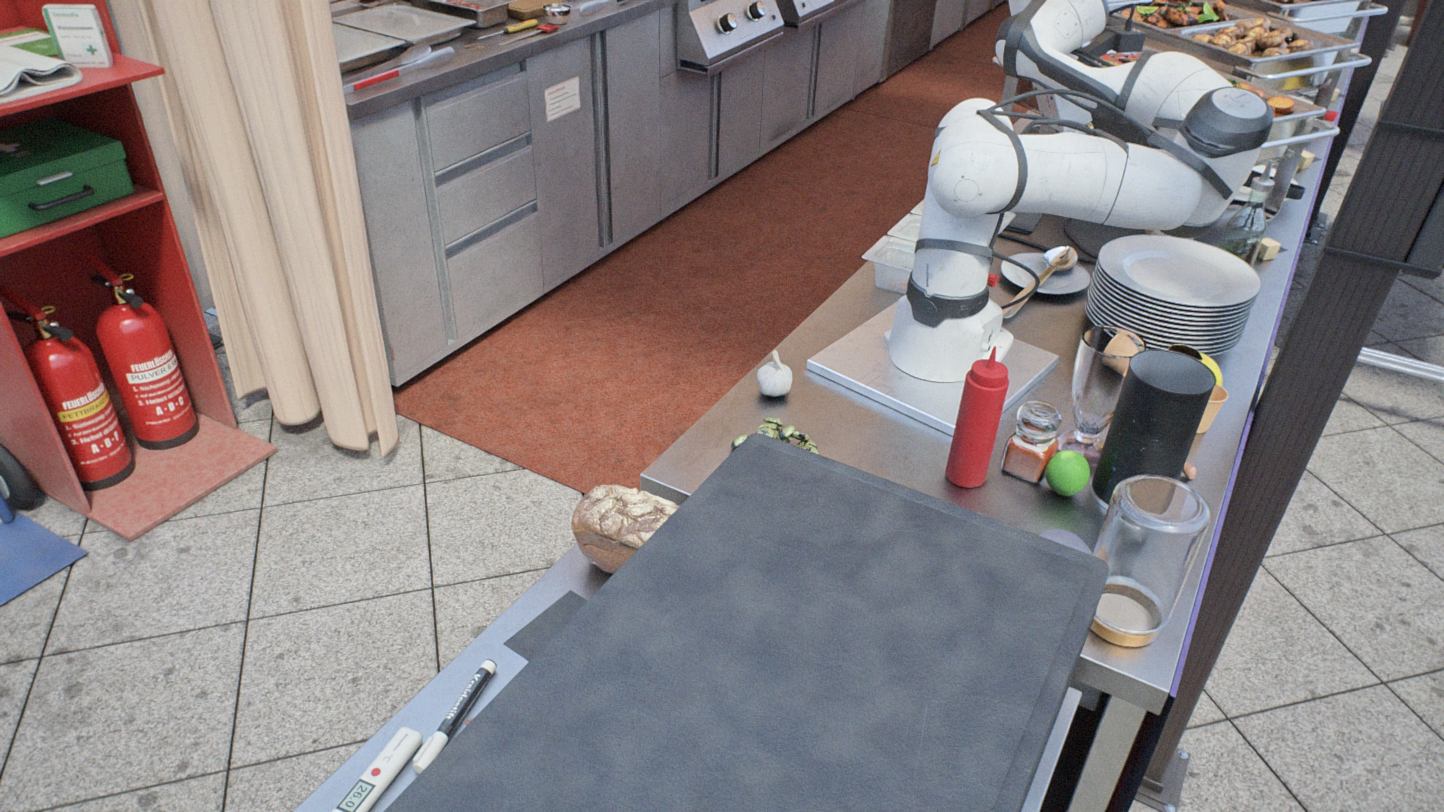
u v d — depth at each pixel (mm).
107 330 2554
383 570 2442
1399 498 2810
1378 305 1393
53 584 2374
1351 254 1375
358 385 2690
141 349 2591
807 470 1093
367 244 2475
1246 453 1587
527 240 3293
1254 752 2110
